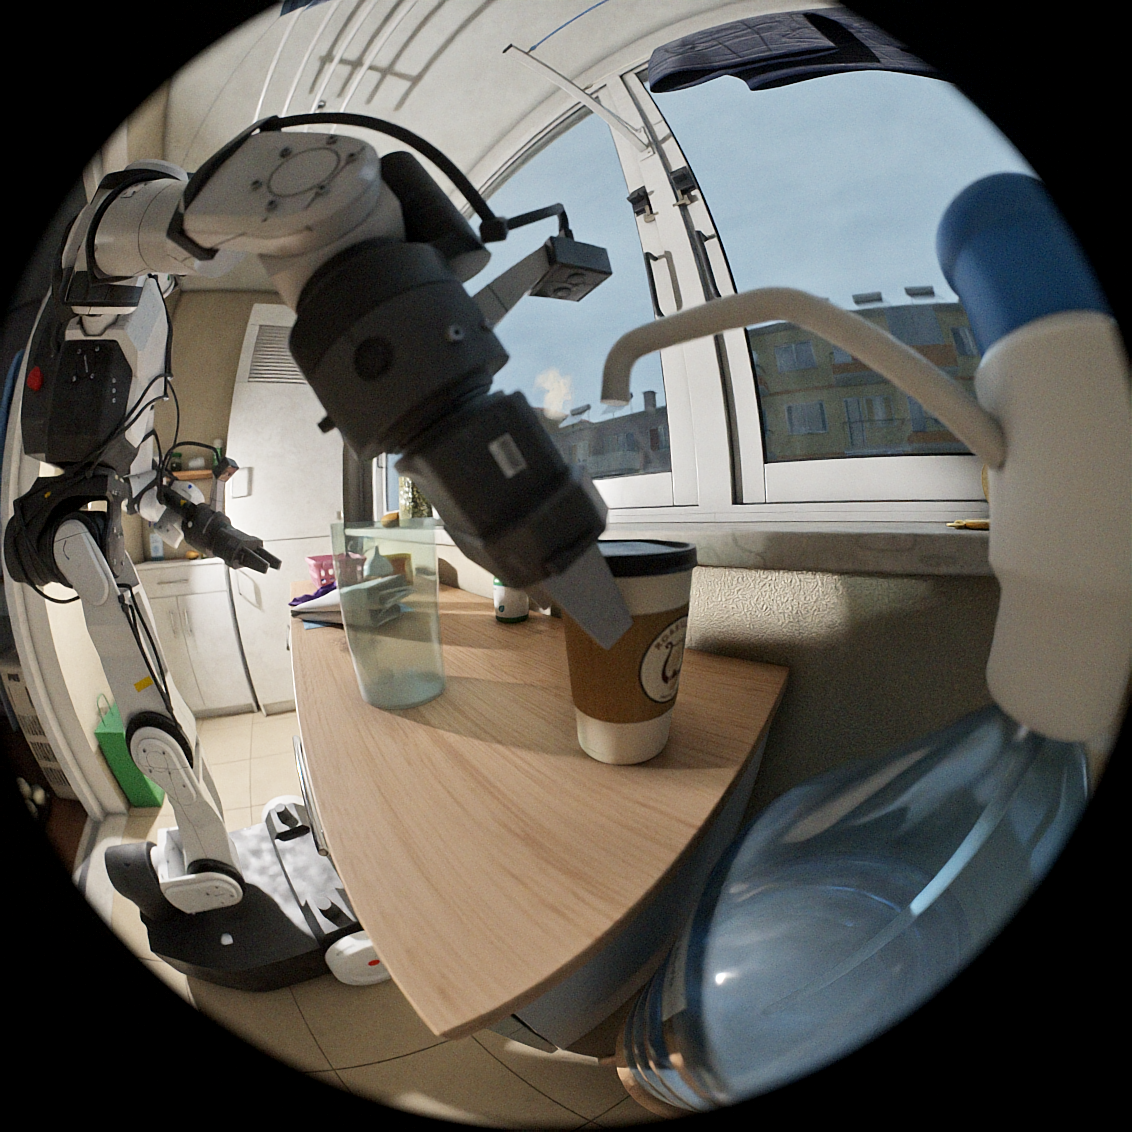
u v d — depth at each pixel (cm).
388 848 11.3
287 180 5.3
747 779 25.4
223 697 105.4
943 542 12.9
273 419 124.9
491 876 10.5
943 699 15.9
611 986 12.0
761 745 27.7
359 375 10.2
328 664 33.8
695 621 38.1
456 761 19.8
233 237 5.7
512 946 6.6
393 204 9.1
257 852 35.9
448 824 13.9
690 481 45.9
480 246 12.6
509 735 23.4
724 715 23.3
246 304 126.2
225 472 42.0
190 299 94.1
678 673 19.7
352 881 8.4
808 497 34.1
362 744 20.3
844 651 25.2
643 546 23.4
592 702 19.4
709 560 26.8
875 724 21.4
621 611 16.5
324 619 48.7
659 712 18.9
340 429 12.1
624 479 54.2
